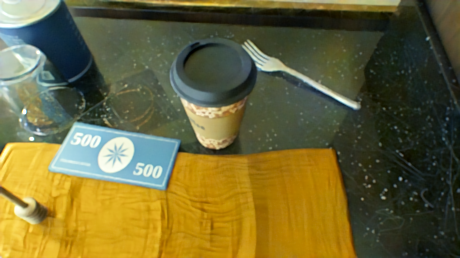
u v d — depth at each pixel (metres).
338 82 0.424
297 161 0.357
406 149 0.366
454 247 0.295
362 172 0.350
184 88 0.273
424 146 0.348
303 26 0.514
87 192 0.340
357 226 0.317
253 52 0.449
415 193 0.336
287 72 0.436
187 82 0.271
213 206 0.329
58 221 0.322
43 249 0.307
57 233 0.316
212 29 0.488
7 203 0.334
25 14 0.359
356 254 0.303
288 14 0.494
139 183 0.342
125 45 0.470
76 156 0.362
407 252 0.303
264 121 0.390
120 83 0.428
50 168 0.354
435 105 0.333
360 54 0.453
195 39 0.476
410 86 0.385
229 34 0.481
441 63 0.332
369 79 0.427
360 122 0.388
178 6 0.499
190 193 0.337
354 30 0.482
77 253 0.305
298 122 0.389
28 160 0.362
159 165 0.354
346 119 0.390
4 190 0.274
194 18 0.519
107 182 0.346
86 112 0.401
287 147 0.369
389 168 0.353
